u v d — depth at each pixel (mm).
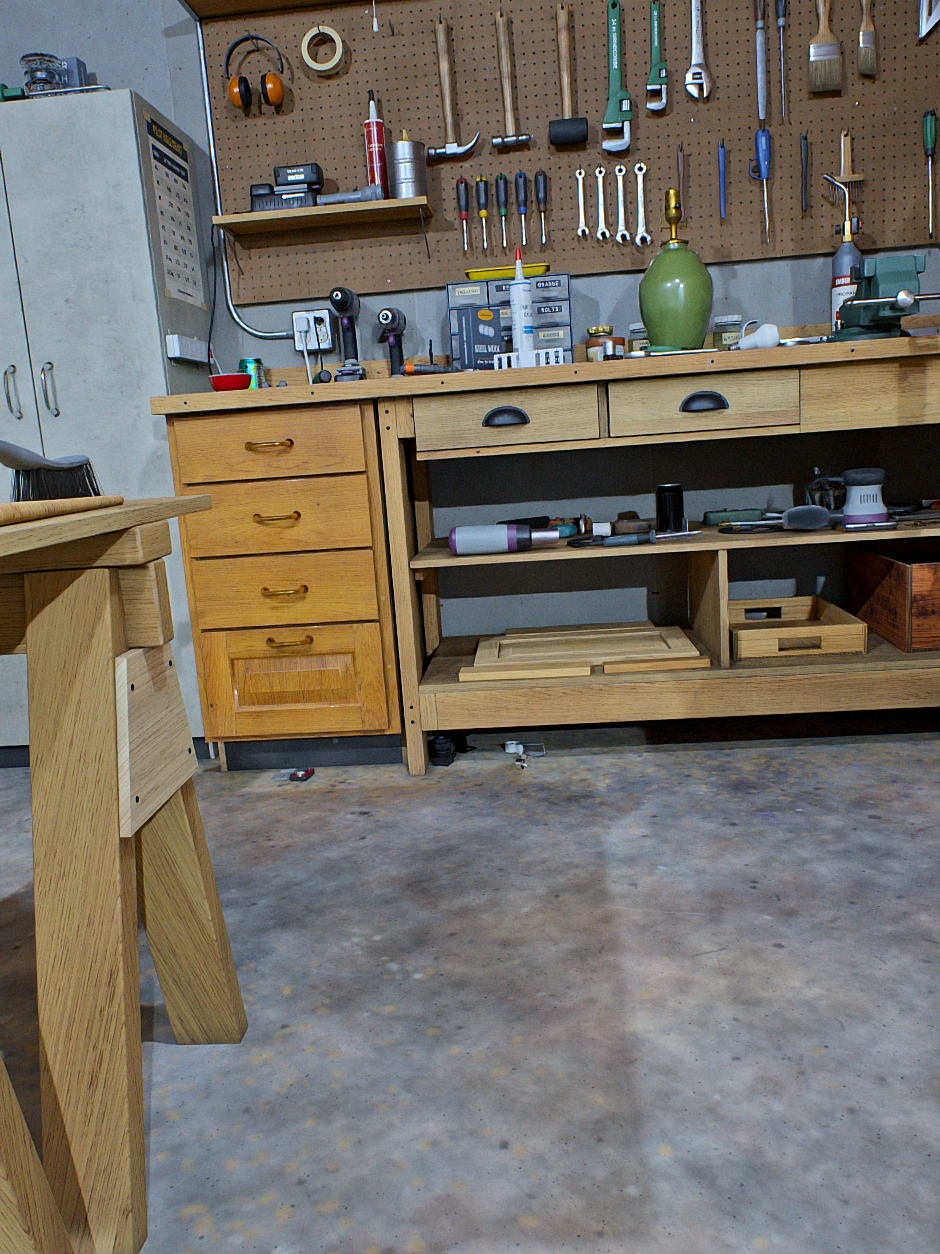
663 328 2347
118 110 2322
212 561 2310
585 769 2333
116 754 1013
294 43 2636
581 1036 1307
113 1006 997
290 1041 1343
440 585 2899
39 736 1016
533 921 1624
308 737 2392
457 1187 1059
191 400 2203
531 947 1542
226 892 1816
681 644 2476
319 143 2677
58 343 2434
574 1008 1371
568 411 2182
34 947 1661
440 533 2871
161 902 1251
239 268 2732
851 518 2228
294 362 2814
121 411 2452
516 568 2873
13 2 2696
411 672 2329
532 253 2686
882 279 1965
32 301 2420
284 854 1968
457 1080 1236
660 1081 1206
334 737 2476
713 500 2793
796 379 2132
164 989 1312
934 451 2722
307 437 2240
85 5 2683
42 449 2488
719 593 2260
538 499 2831
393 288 2731
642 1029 1312
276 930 1658
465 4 2585
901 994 1348
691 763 2320
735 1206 1006
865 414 2143
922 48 2520
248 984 1495
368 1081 1246
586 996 1398
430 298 2753
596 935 1564
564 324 2563
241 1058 1313
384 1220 1021
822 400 2145
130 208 2361
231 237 2740
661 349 2193
